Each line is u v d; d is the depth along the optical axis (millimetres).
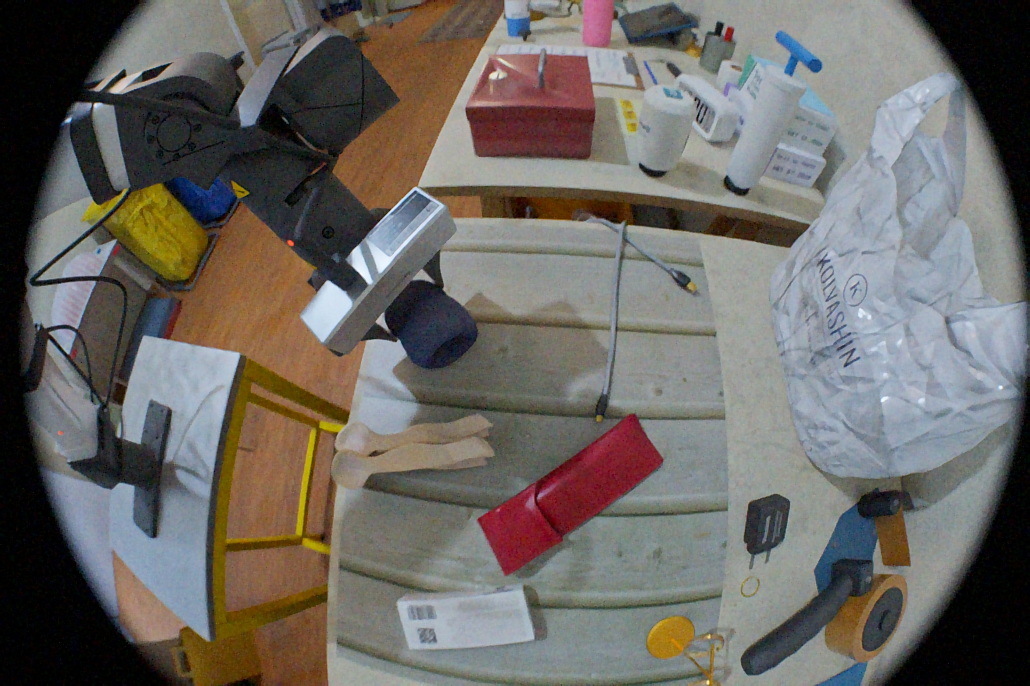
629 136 483
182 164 105
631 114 509
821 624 159
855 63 270
